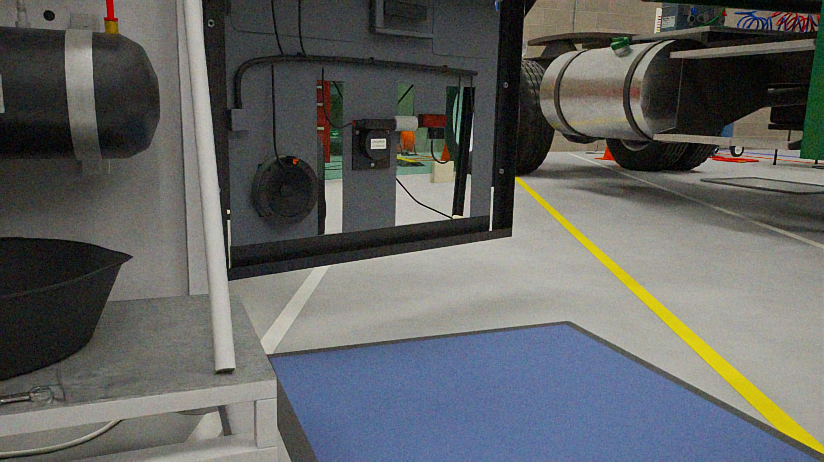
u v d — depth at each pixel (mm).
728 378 1542
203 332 974
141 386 789
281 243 1702
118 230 1146
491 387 1444
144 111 946
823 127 2792
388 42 1810
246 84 1575
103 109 914
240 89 1552
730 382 1520
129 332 968
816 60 2816
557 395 1415
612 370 1554
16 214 1087
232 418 912
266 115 1619
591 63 4506
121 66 921
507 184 2176
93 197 1122
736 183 5582
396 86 1850
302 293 2136
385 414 1310
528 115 5596
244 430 880
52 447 1165
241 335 964
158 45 1115
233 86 1556
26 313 787
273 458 842
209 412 1313
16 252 1051
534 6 8605
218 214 901
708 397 1430
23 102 879
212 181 916
